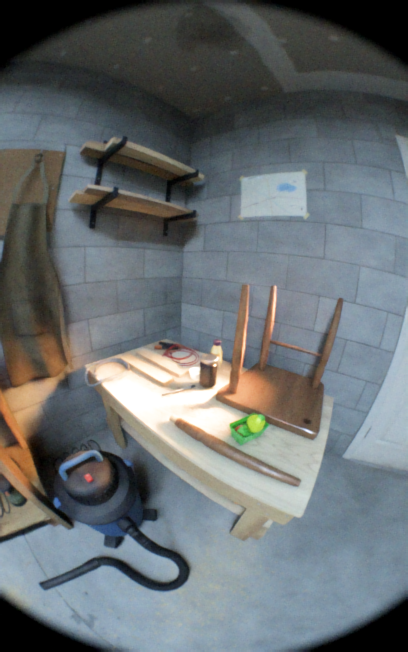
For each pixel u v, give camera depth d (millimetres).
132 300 1193
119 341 1182
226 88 606
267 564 384
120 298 1117
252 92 616
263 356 905
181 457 505
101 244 918
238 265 1189
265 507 346
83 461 477
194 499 769
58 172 545
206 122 978
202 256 1340
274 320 1127
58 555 256
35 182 479
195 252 1369
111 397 738
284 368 1147
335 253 818
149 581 281
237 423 567
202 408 688
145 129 791
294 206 875
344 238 765
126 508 426
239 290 1227
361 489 657
